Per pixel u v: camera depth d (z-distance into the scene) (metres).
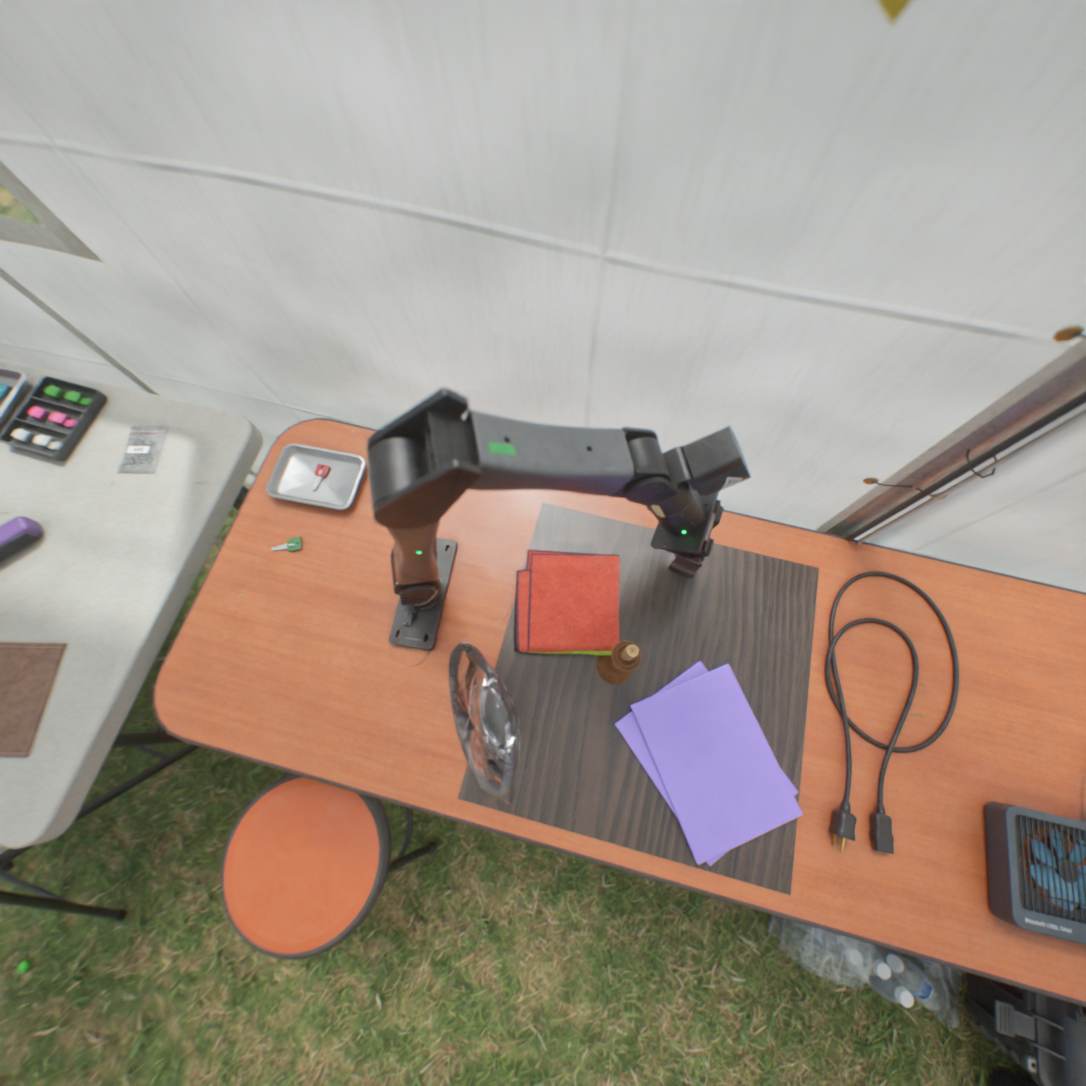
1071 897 0.648
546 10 0.325
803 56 0.312
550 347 0.623
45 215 0.633
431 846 1.314
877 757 0.725
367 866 0.927
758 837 0.691
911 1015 1.221
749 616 0.791
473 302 0.586
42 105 0.488
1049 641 0.778
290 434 0.899
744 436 0.694
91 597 0.803
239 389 0.960
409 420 0.424
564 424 0.780
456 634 0.783
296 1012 1.225
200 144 0.485
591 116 0.375
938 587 0.807
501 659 0.769
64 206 0.611
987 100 0.310
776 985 1.231
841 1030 1.212
